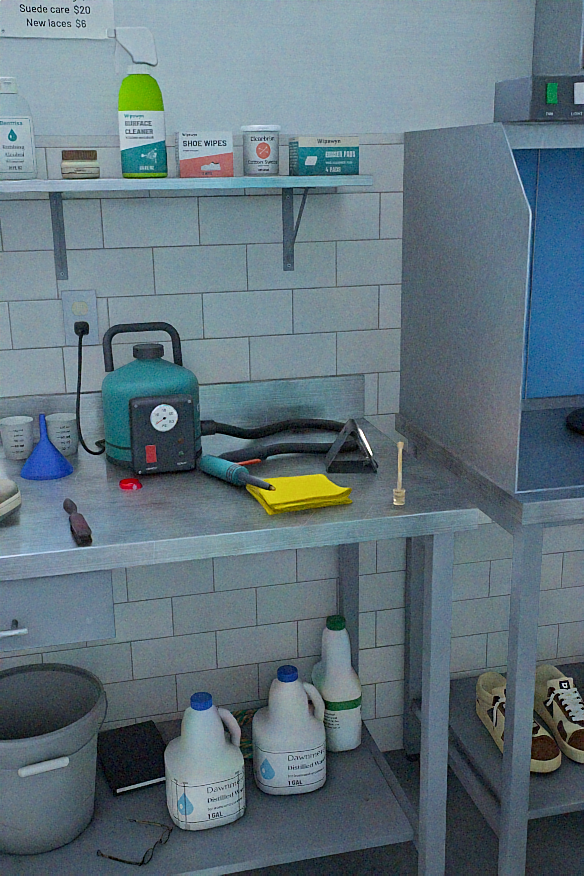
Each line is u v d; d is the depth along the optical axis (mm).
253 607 2317
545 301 2201
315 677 2195
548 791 2032
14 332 2017
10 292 1995
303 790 2024
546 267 2180
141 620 2257
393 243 2159
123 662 2274
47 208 1968
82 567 1505
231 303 2109
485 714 2251
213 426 1968
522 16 2102
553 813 1988
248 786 2060
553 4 2021
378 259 2161
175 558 1537
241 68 1993
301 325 2159
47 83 1915
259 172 1917
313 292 2146
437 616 1728
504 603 2482
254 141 1902
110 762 2116
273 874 2093
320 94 2044
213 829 1930
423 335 2079
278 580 2313
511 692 1828
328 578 2344
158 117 1818
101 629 1572
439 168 1924
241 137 2019
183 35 1951
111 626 1575
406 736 2461
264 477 1820
